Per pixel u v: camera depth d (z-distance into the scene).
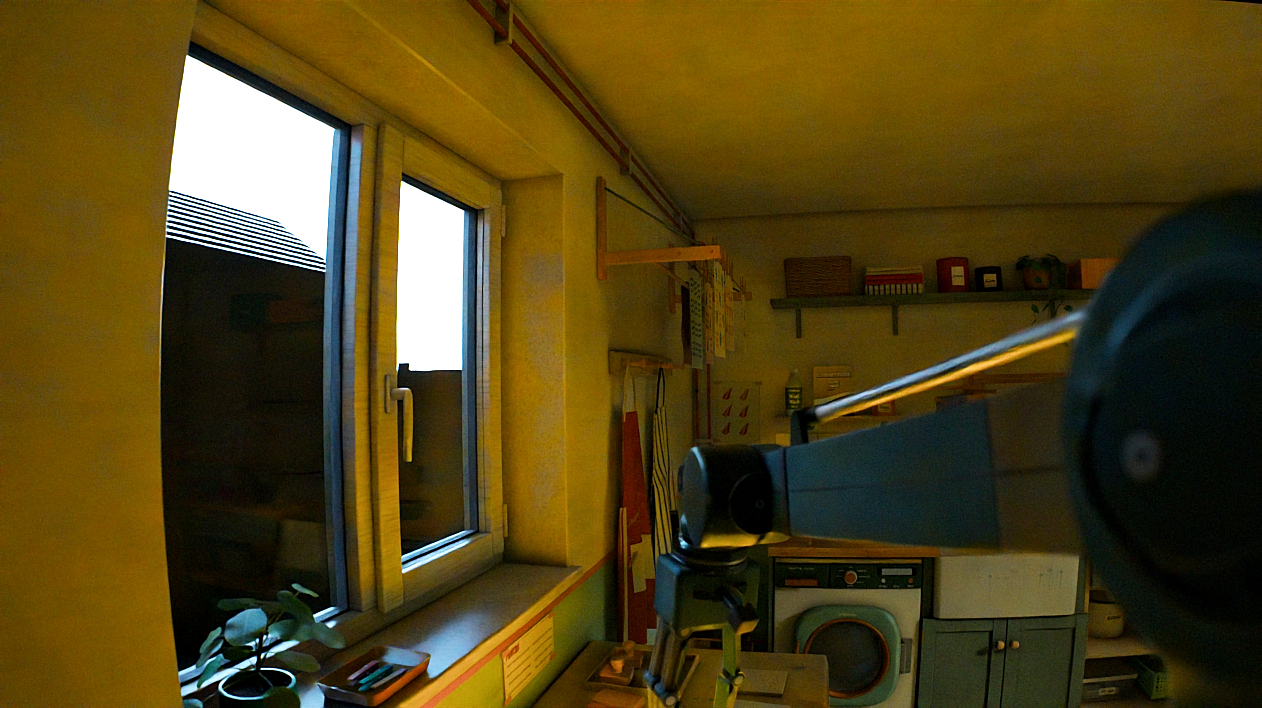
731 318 2.233
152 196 0.552
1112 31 1.350
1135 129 1.938
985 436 0.305
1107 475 0.132
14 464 0.413
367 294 1.157
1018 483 0.280
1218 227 0.126
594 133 1.813
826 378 3.061
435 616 1.231
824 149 2.325
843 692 2.519
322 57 0.977
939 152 2.312
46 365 0.446
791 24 1.463
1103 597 2.473
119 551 0.503
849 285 3.002
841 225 3.214
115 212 0.512
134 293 0.535
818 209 3.178
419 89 1.128
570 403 1.660
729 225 3.357
